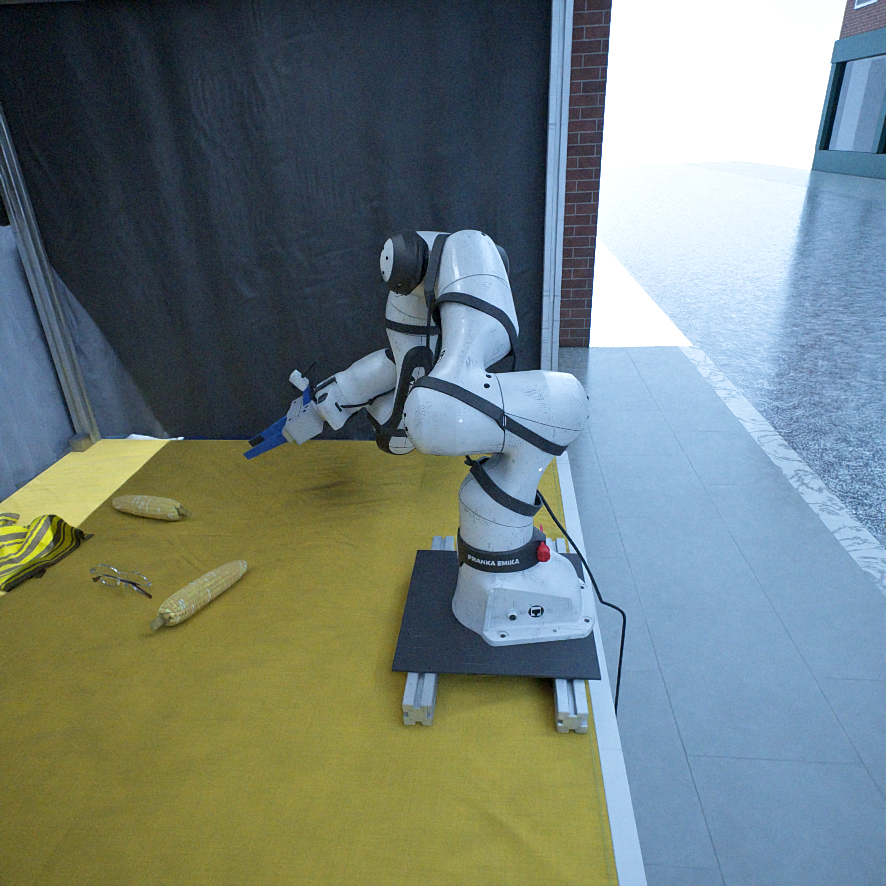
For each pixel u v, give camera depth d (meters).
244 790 0.819
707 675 2.019
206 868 0.735
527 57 1.338
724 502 2.923
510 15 1.307
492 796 0.798
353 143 1.445
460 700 0.933
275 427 1.398
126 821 0.790
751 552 2.580
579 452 3.425
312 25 1.354
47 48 1.414
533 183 1.441
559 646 0.957
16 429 1.568
